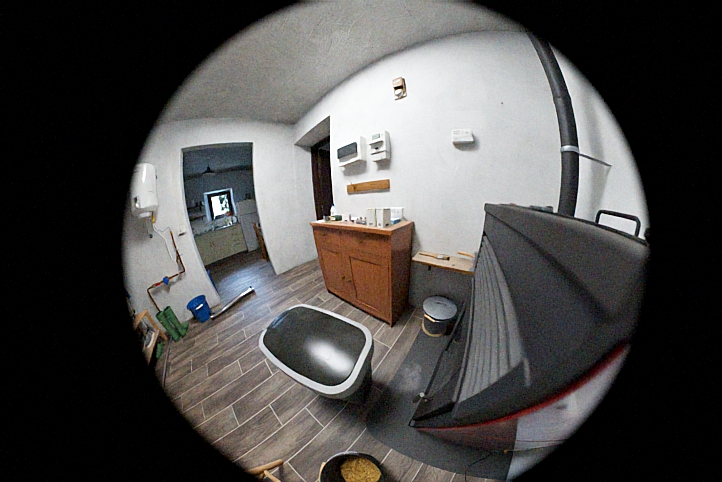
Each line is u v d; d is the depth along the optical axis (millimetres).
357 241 916
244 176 2531
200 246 1596
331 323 457
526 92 256
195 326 569
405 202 987
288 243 1932
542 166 417
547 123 281
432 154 764
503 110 405
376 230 775
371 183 1066
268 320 1001
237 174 2332
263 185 1395
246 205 2496
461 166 698
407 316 1168
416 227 1013
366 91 758
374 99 766
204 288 847
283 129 1329
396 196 1012
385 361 770
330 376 274
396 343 909
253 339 760
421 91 591
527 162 466
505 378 59
